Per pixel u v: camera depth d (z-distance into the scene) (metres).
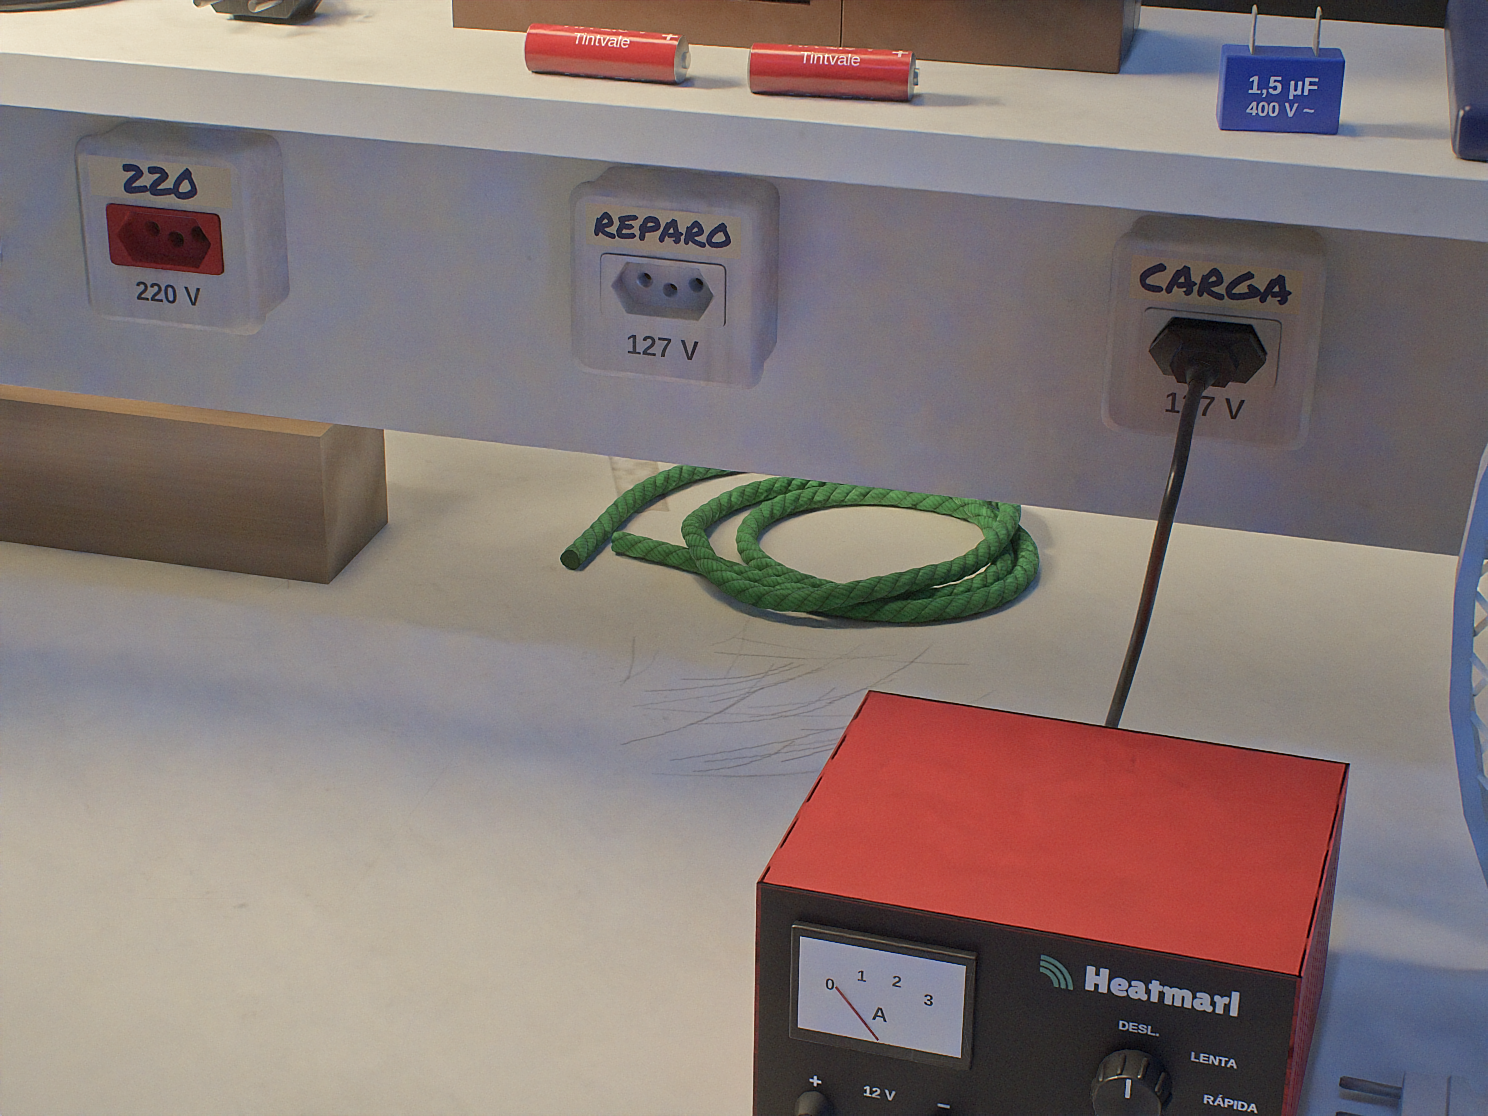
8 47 0.855
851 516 1.274
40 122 1.033
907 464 0.995
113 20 0.888
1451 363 0.926
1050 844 0.832
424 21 0.891
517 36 0.875
